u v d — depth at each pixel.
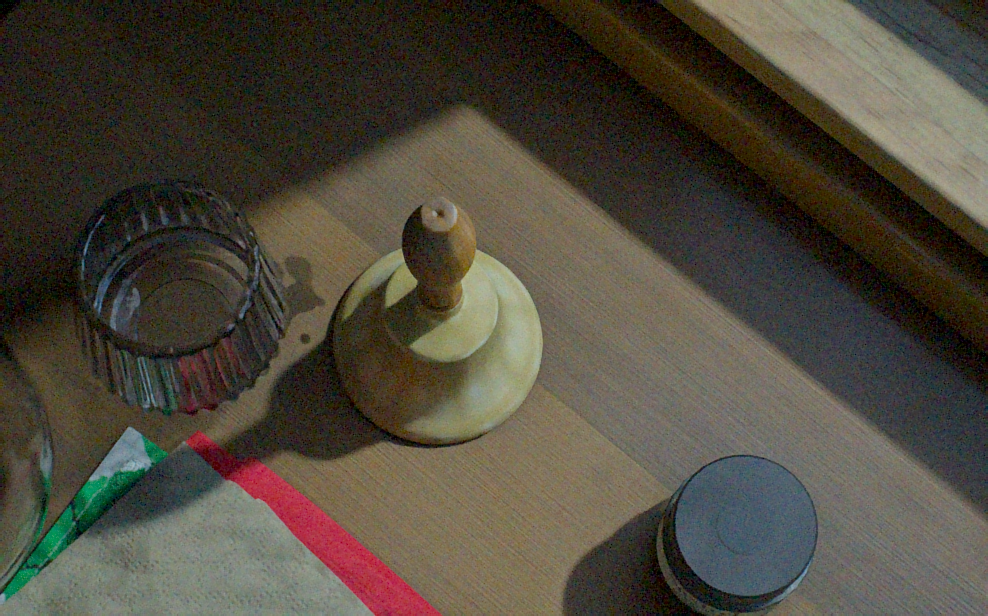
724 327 0.928
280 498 0.895
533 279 0.930
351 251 0.931
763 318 0.930
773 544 0.856
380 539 0.896
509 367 0.902
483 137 0.948
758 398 0.920
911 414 0.920
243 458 0.904
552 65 0.958
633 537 0.901
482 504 0.902
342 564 0.886
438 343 0.862
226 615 0.868
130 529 0.881
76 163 0.937
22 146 0.938
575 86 0.956
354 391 0.906
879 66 0.886
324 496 0.901
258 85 0.950
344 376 0.909
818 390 0.922
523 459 0.908
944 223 0.888
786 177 0.926
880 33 0.890
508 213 0.938
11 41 0.952
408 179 0.941
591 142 0.949
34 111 0.943
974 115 0.882
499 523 0.900
